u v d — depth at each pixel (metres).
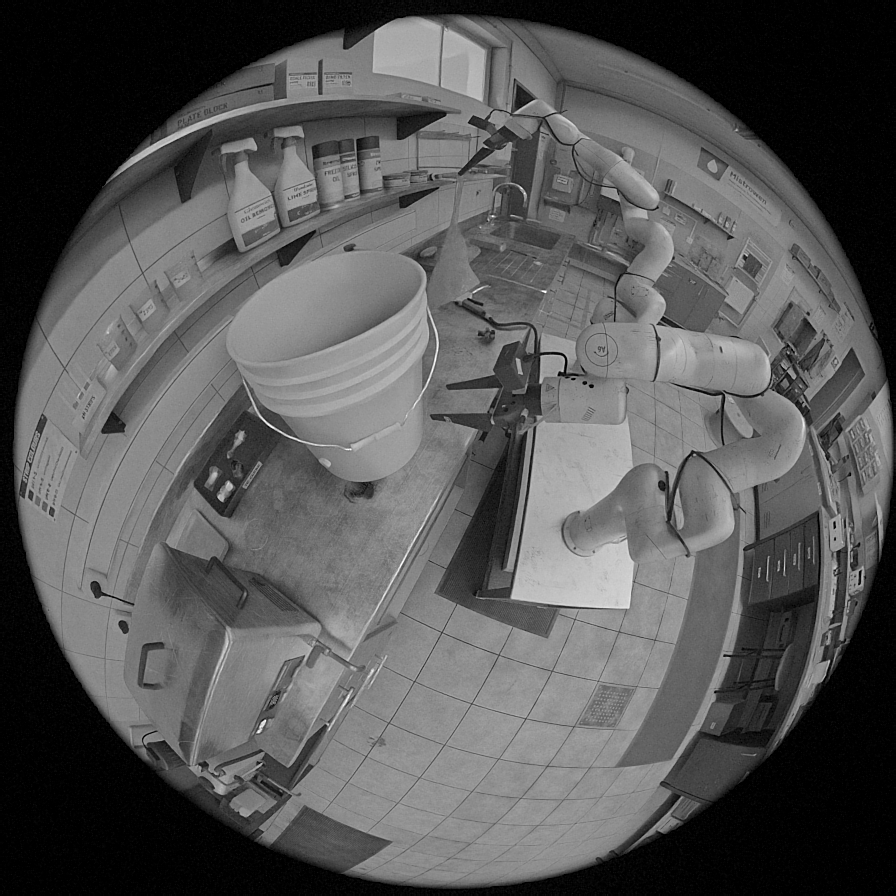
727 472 0.295
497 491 1.519
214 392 0.546
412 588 1.158
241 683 0.199
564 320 2.340
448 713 0.943
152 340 0.226
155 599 0.174
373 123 0.408
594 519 0.530
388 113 0.367
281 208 0.357
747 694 0.530
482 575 1.303
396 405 0.424
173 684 0.121
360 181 0.495
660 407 1.891
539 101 0.224
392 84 0.284
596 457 0.763
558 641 1.132
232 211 0.259
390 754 0.786
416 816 0.507
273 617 0.310
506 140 0.369
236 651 0.192
